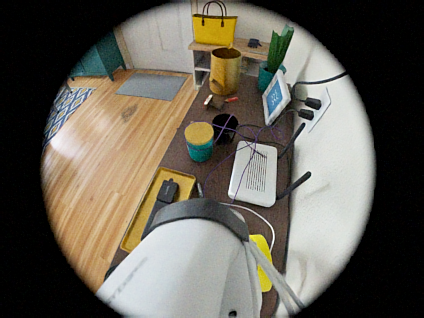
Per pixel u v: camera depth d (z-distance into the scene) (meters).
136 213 0.378
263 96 0.612
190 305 0.053
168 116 1.360
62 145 1.240
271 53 0.517
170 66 1.689
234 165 0.430
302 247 0.295
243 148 0.456
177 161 0.479
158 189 0.427
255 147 0.448
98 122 1.360
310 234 0.282
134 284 0.060
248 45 1.111
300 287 0.248
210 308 0.057
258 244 0.272
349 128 0.234
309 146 0.389
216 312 0.059
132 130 1.289
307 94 0.472
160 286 0.058
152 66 1.747
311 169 0.350
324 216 0.255
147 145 1.203
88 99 1.565
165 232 0.099
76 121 1.390
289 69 0.807
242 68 1.256
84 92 1.643
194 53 1.239
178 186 0.423
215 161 0.476
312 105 0.355
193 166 0.469
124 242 0.349
